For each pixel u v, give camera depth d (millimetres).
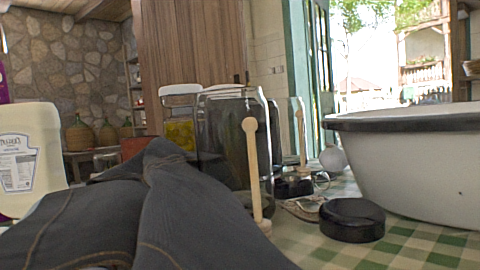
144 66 2265
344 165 492
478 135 210
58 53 4140
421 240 237
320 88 3013
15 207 310
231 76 1596
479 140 211
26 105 304
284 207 309
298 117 426
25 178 310
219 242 184
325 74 3183
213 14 1627
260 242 200
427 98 9138
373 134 270
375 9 9567
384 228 249
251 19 2979
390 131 237
